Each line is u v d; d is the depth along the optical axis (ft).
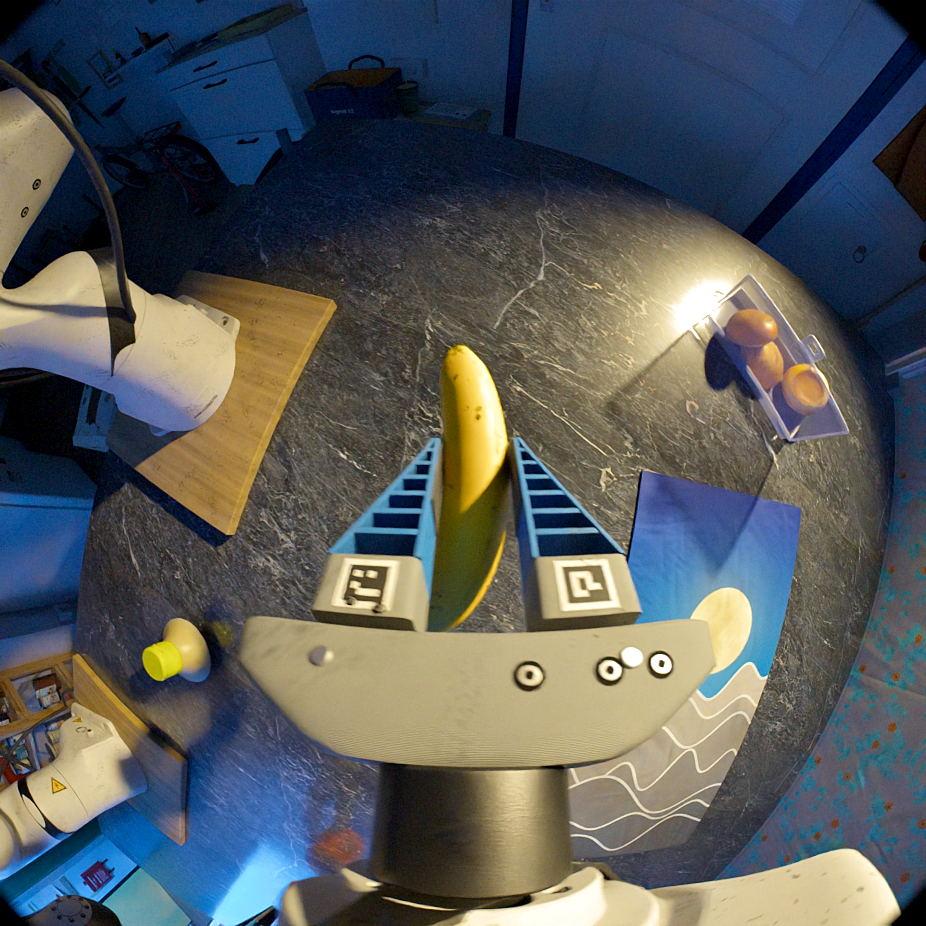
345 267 1.283
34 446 4.300
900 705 0.543
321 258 1.295
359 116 2.813
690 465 1.147
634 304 1.228
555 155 1.350
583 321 1.222
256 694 1.086
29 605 2.365
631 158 2.918
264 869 0.935
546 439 1.173
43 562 2.655
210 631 1.121
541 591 0.326
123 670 1.096
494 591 1.119
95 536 1.182
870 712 0.703
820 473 1.118
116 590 1.147
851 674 0.955
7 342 0.330
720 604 1.070
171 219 4.770
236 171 4.231
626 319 1.220
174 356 0.897
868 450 1.116
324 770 1.040
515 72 2.321
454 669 0.250
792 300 1.226
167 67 1.665
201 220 4.680
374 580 0.340
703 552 1.098
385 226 1.304
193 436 1.160
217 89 2.317
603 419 1.176
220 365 1.115
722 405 1.170
